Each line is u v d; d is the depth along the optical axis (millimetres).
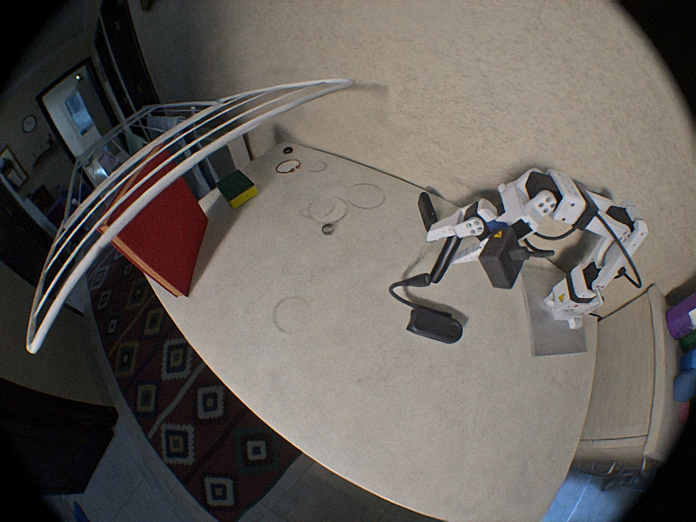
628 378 154
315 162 545
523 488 147
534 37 128
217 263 383
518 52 165
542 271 345
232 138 168
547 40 117
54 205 1011
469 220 225
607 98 105
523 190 190
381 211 441
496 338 294
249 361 290
